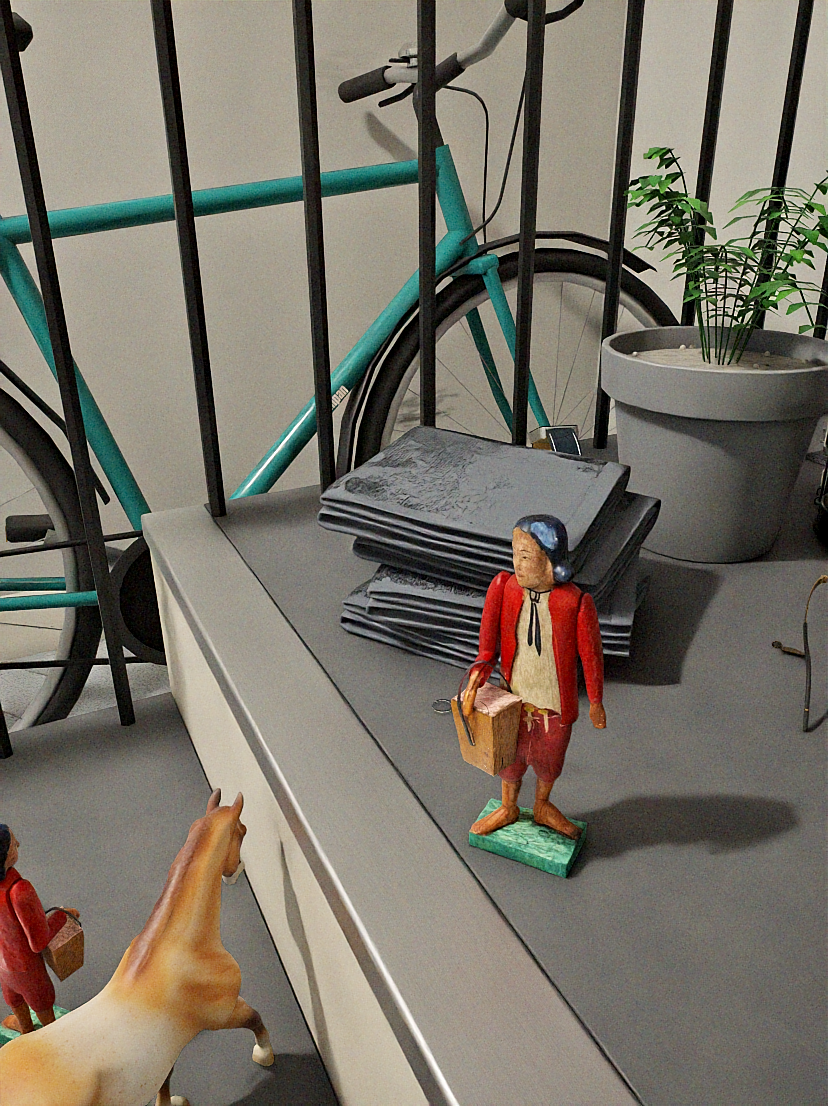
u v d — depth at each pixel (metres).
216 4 1.299
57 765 0.690
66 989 0.501
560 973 0.304
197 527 0.684
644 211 1.653
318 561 0.624
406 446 0.551
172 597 0.654
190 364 1.479
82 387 1.051
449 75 1.160
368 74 1.334
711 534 0.601
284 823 0.430
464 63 1.151
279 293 1.503
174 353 1.460
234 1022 0.412
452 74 1.163
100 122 1.288
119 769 0.685
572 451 0.672
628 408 0.601
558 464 0.533
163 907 0.382
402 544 0.472
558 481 0.509
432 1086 0.274
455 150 1.551
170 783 0.668
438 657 0.495
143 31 1.270
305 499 0.741
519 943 0.316
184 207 0.607
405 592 0.477
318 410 0.714
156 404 1.478
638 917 0.327
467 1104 0.262
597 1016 0.289
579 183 1.688
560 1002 0.293
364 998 0.349
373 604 0.485
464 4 1.464
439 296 1.237
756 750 0.419
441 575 0.489
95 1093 0.328
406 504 0.475
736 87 1.407
